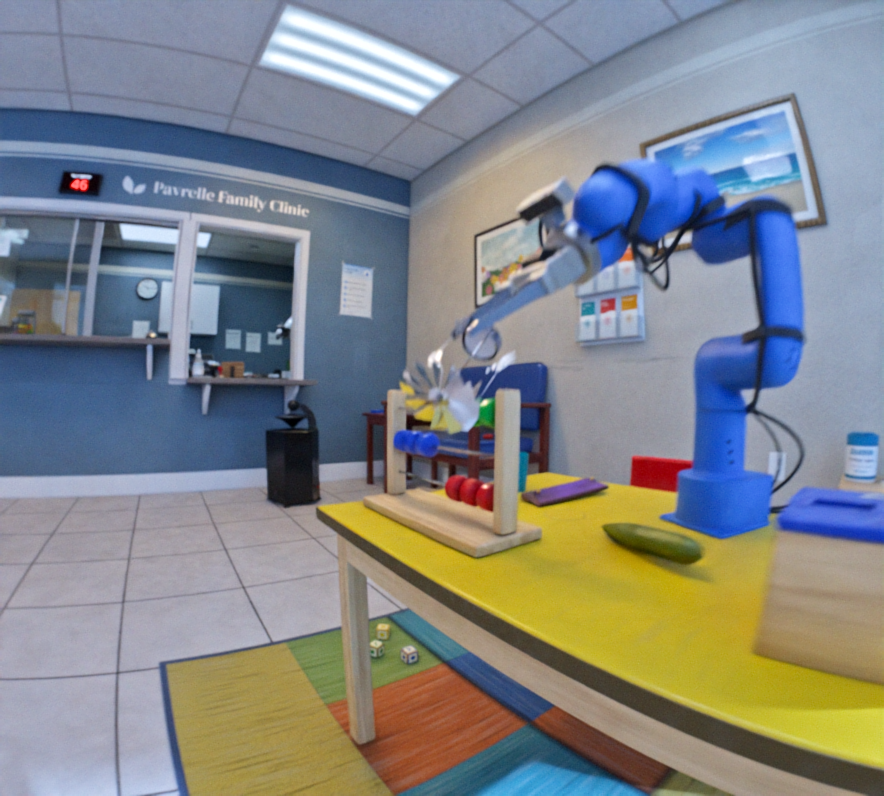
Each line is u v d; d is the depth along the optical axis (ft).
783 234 1.440
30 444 6.703
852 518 0.689
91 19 4.345
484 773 1.998
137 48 5.466
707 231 1.813
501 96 8.131
